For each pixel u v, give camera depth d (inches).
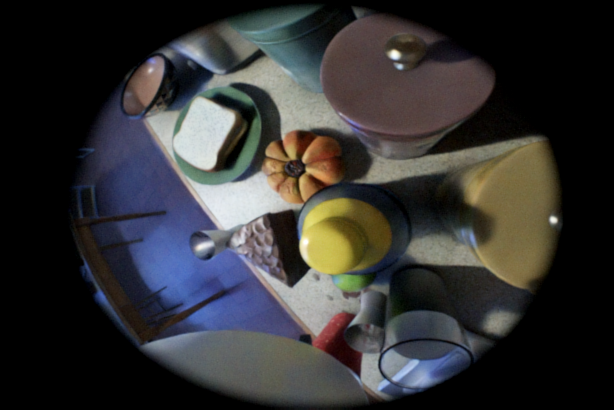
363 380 11.55
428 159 9.03
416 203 9.45
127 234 80.17
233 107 11.56
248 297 60.53
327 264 3.88
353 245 3.71
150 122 15.03
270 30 5.26
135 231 77.41
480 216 4.19
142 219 74.42
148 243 75.01
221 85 12.27
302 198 10.31
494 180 4.01
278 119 11.24
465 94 3.98
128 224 78.81
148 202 71.65
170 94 11.97
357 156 10.08
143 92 13.41
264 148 11.76
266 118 11.48
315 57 6.96
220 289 64.19
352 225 4.11
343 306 11.34
